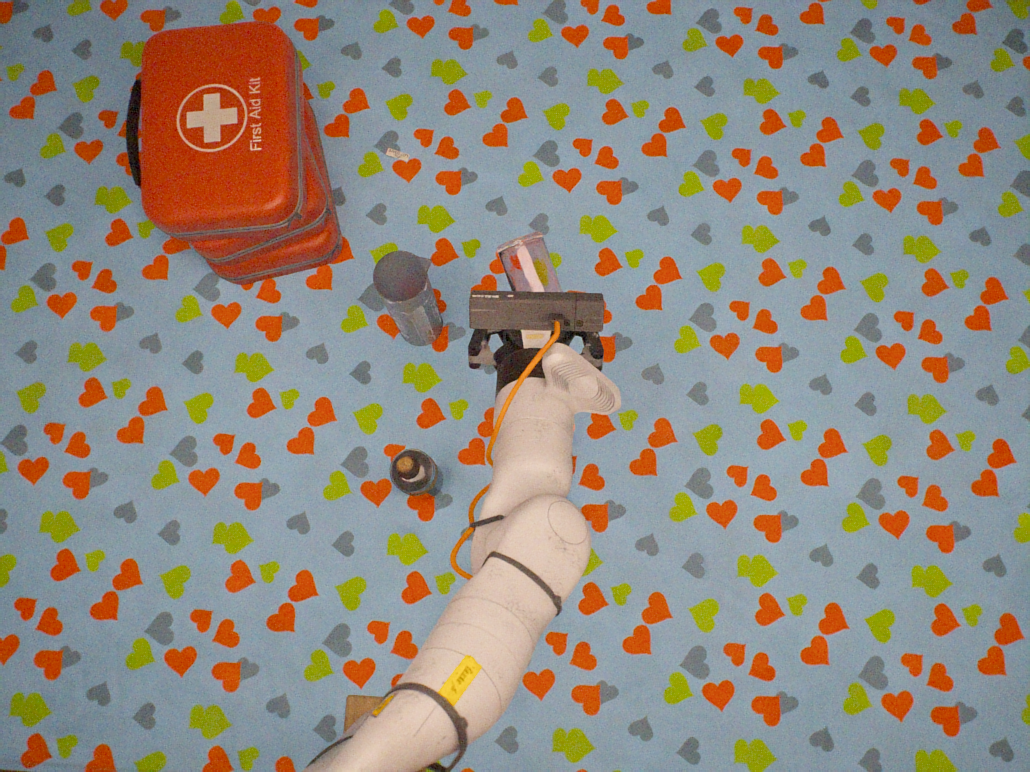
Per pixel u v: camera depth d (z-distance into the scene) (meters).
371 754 0.469
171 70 1.019
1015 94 1.294
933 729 1.116
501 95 1.285
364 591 1.143
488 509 0.711
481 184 1.257
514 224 1.245
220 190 0.993
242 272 1.166
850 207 1.256
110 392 1.192
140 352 1.203
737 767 1.105
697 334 1.216
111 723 1.108
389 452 1.179
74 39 1.296
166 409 1.188
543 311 0.778
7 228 1.237
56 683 1.116
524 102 1.283
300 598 1.141
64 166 1.256
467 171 1.261
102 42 1.296
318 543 1.155
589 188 1.257
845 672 1.129
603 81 1.291
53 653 1.124
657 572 1.152
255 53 1.017
